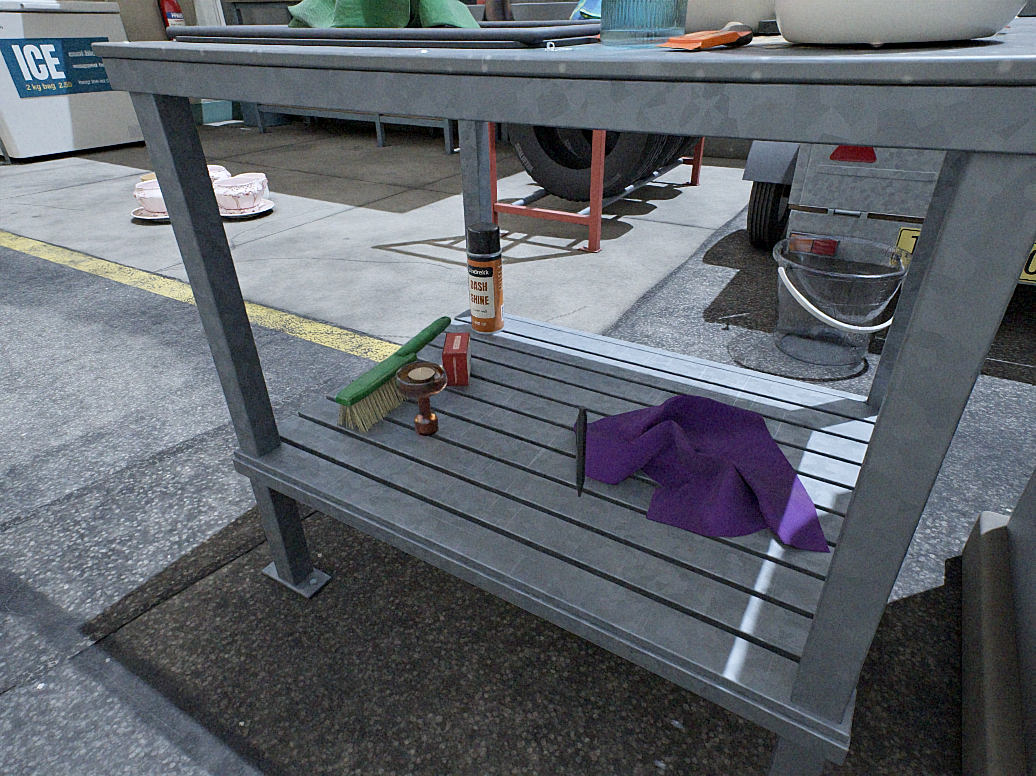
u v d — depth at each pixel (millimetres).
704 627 623
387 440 906
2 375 1637
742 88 355
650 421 885
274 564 1046
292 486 841
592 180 2275
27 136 3922
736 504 745
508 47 487
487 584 704
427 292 2079
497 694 846
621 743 788
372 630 937
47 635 944
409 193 3251
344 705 838
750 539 725
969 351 364
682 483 810
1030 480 915
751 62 344
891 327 900
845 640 497
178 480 1249
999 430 1352
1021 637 777
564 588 667
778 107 350
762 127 358
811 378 1553
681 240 2503
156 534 1120
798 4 374
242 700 848
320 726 814
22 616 975
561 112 416
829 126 342
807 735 550
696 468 799
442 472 854
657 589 664
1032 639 741
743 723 808
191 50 566
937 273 355
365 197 3191
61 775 775
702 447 872
